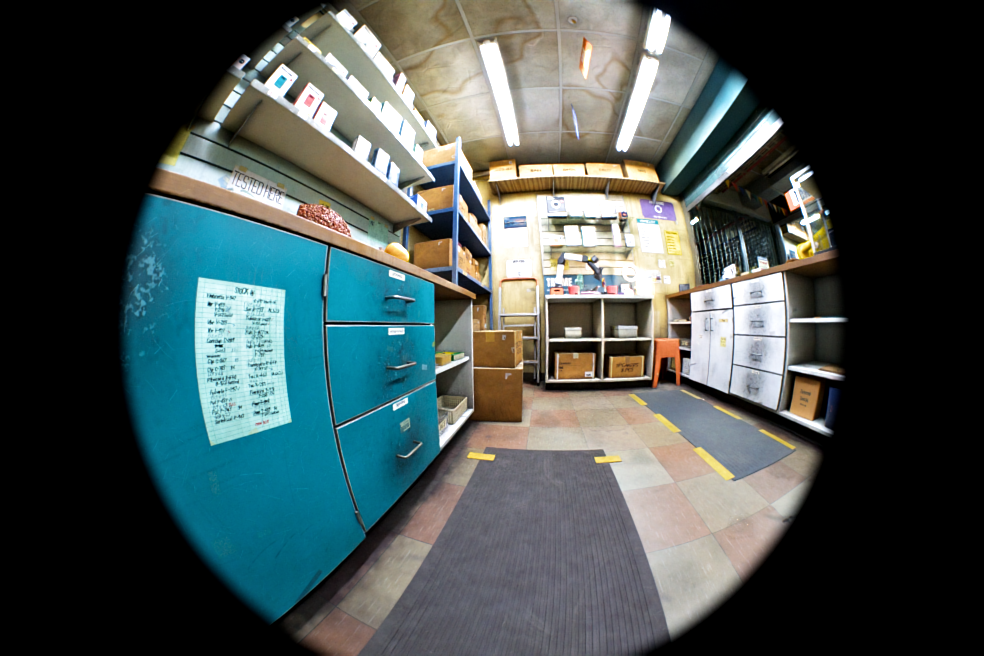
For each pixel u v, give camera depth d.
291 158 0.560
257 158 0.426
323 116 0.494
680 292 1.757
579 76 1.006
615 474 0.718
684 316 2.005
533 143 2.003
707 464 0.567
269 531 0.165
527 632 0.177
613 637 0.111
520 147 2.090
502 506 0.626
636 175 1.856
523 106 1.464
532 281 2.465
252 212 0.196
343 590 0.234
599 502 0.578
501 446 1.069
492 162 2.251
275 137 0.414
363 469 0.425
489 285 2.543
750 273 0.792
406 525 0.518
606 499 0.584
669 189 1.876
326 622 0.126
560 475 0.778
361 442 0.436
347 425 0.403
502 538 0.480
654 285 2.128
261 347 0.237
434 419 0.807
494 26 0.621
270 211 0.226
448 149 1.542
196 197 0.100
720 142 0.845
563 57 0.844
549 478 0.767
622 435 1.033
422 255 1.578
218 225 0.148
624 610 0.170
